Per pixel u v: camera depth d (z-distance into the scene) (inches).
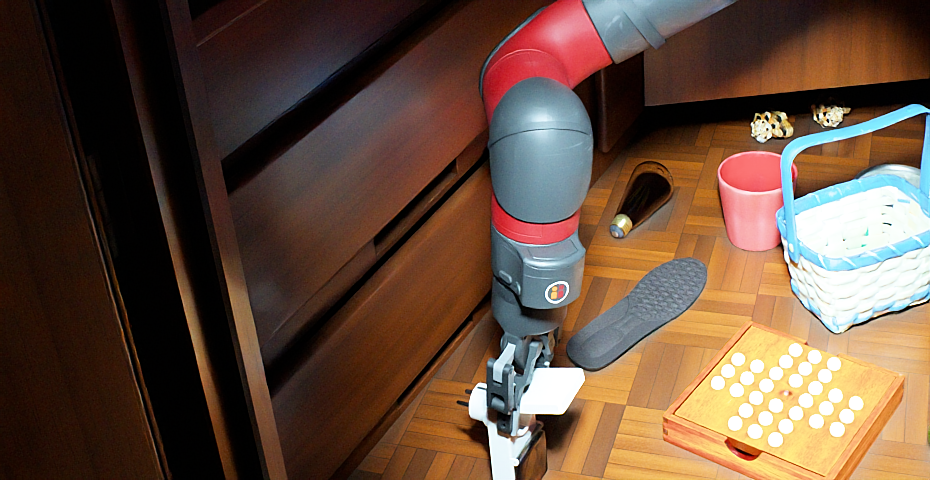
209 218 35.49
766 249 66.20
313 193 47.67
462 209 58.32
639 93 75.27
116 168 33.51
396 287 54.33
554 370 51.08
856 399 53.26
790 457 51.38
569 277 45.25
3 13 27.39
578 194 44.68
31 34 28.19
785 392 54.86
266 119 45.65
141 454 34.08
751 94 67.84
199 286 36.35
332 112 47.85
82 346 31.39
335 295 51.74
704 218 69.54
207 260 35.84
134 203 34.07
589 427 56.36
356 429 53.52
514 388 51.09
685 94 67.78
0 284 28.70
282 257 46.66
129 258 35.19
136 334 37.64
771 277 64.31
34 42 28.31
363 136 49.97
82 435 31.93
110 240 33.88
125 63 31.90
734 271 65.09
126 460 33.58
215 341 37.39
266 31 44.73
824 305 59.14
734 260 65.91
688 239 67.99
